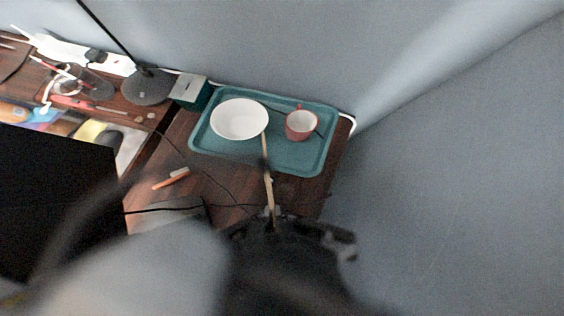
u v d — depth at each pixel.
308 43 0.335
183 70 0.567
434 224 0.240
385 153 0.439
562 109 0.166
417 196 0.287
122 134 0.494
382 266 0.296
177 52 0.477
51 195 0.259
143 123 0.512
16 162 0.236
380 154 0.460
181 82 0.464
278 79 0.477
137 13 0.375
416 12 0.238
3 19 0.550
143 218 0.468
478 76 0.271
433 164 0.283
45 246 0.212
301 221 0.162
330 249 0.117
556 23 0.200
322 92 0.483
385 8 0.243
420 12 0.237
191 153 0.510
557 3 0.195
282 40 0.344
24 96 0.536
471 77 0.283
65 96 0.535
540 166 0.164
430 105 0.351
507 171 0.187
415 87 0.374
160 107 0.524
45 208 0.225
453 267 0.197
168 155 0.509
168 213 0.457
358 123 0.609
